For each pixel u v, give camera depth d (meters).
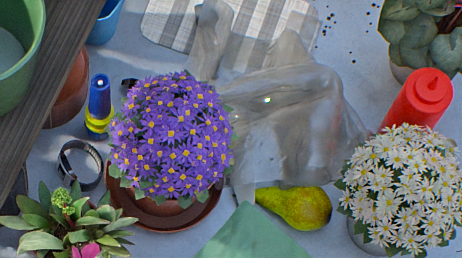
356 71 1.655
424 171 1.433
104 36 1.625
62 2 1.300
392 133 1.454
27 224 1.506
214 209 1.601
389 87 1.650
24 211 1.492
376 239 1.448
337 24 1.673
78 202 1.466
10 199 1.521
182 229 1.570
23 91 1.240
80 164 1.614
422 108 1.472
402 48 1.516
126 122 1.438
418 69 1.521
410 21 1.524
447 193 1.414
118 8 1.572
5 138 1.259
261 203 1.589
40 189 1.513
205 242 1.590
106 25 1.588
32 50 1.155
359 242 1.566
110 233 1.484
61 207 1.434
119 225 1.468
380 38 1.668
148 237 1.590
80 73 1.559
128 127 1.427
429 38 1.507
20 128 1.262
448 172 1.420
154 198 1.450
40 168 1.612
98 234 1.482
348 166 1.466
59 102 1.565
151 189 1.443
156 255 1.584
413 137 1.443
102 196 1.505
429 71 1.473
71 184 1.598
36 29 1.195
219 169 1.439
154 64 1.653
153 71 1.650
